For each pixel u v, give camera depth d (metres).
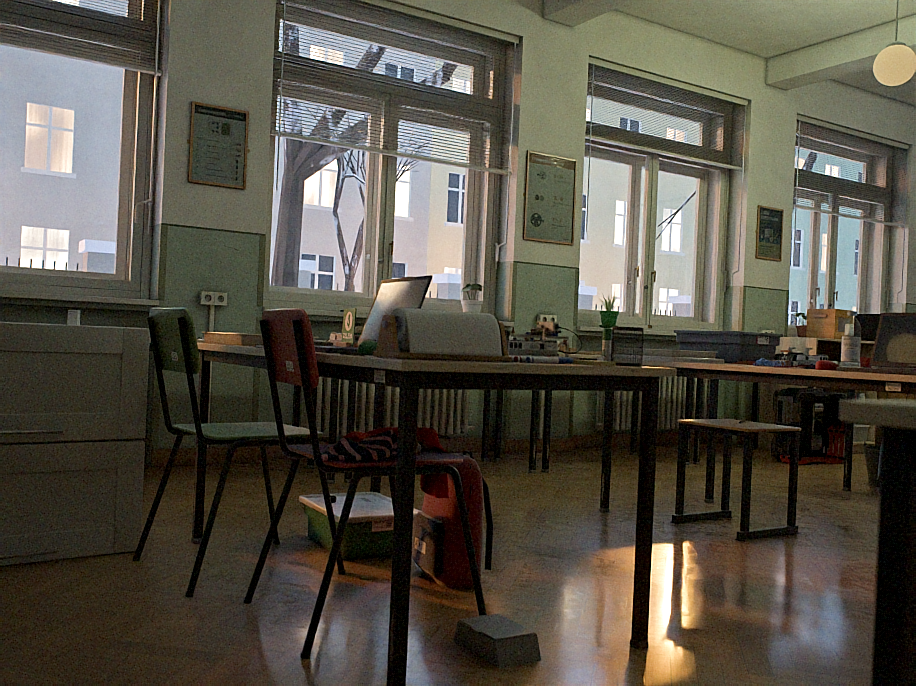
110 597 2.462
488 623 2.187
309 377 2.163
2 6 4.428
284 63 5.223
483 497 2.752
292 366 2.258
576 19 6.176
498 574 2.891
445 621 2.381
